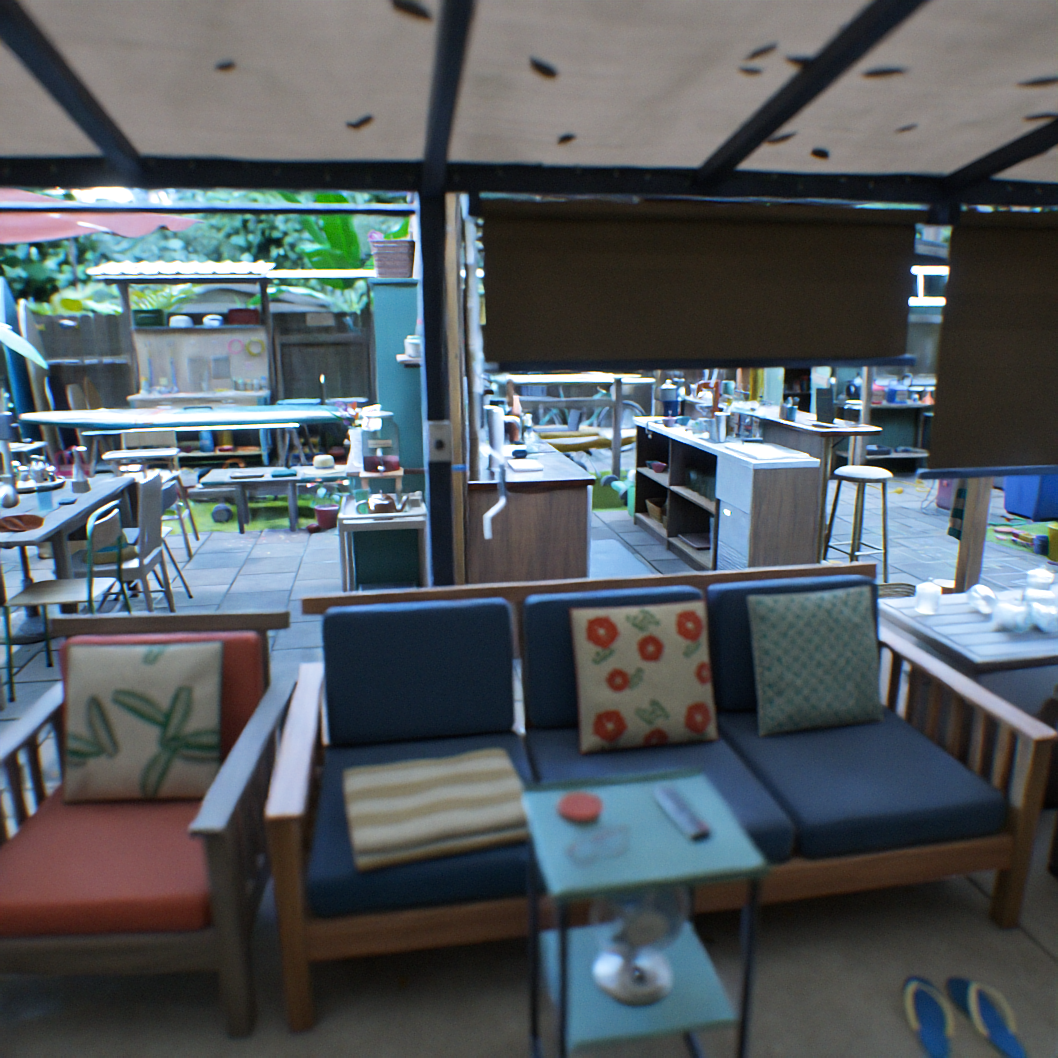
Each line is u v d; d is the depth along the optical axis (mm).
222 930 1819
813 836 2052
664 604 2479
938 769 2280
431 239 2391
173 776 2140
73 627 2390
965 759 2641
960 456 2915
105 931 1832
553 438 8289
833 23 1656
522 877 1935
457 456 3721
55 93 1715
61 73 1643
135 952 1830
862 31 1596
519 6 1555
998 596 3126
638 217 2508
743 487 4623
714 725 2435
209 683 2200
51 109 1911
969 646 2647
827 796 2156
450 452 2511
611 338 2604
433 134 1902
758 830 2030
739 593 2585
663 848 1533
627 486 7638
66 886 1855
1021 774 2119
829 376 8305
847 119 2133
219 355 9770
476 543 3880
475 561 3901
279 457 9640
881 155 2406
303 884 2014
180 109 1931
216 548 6134
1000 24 1652
